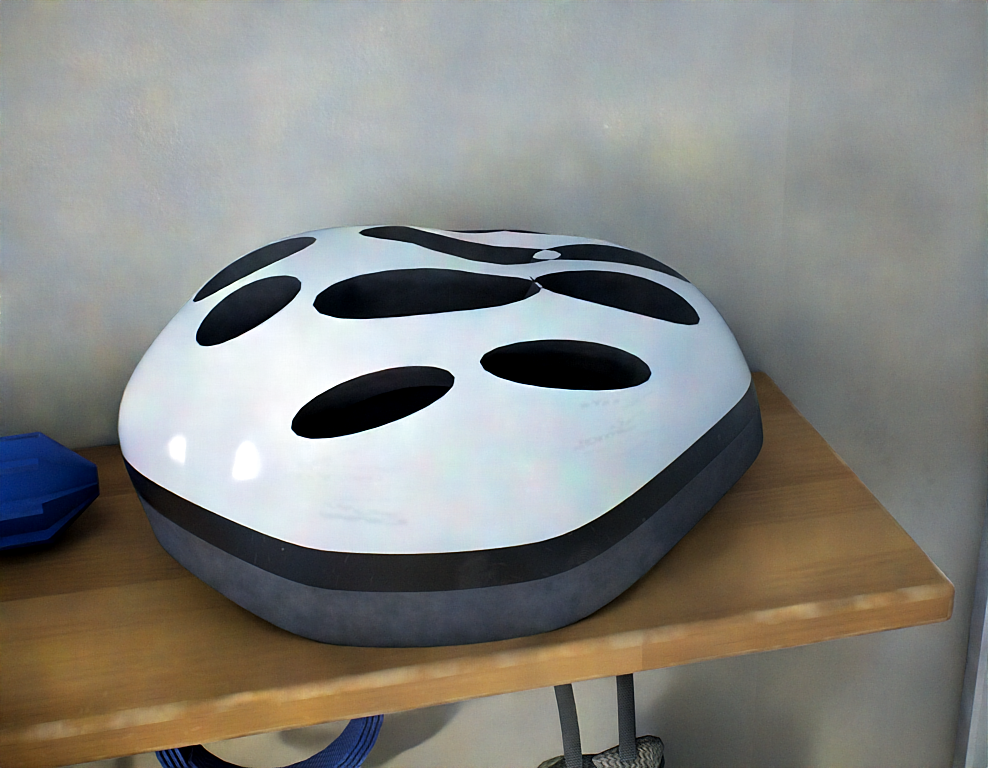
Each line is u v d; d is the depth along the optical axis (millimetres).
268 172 566
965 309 680
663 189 614
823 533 514
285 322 441
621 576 462
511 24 569
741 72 603
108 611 469
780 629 466
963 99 635
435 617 443
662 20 585
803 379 671
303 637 453
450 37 564
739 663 727
